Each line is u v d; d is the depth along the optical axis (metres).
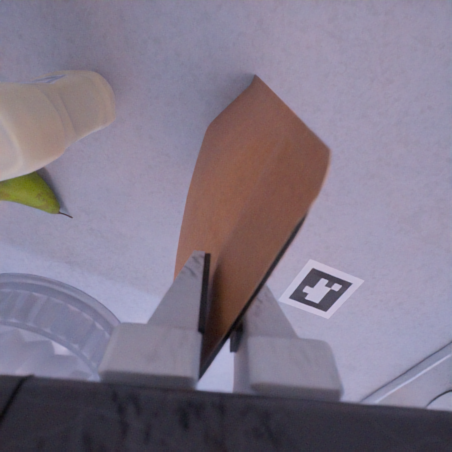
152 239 0.330
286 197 0.058
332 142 0.262
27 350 0.329
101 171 0.290
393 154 0.264
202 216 0.124
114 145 0.275
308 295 0.361
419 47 0.221
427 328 0.379
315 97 0.243
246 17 0.218
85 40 0.232
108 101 0.206
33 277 0.371
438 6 0.208
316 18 0.216
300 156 0.060
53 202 0.296
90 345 0.373
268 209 0.065
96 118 0.195
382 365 0.424
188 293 0.073
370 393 0.463
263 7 0.214
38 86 0.147
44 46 0.236
